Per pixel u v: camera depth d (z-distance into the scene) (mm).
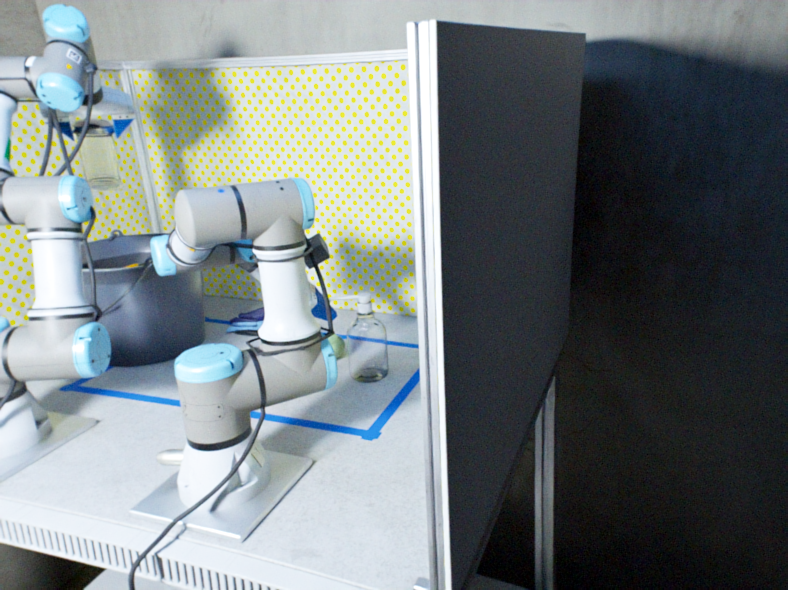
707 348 1523
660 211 1463
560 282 1304
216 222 844
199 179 1737
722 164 1394
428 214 605
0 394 1090
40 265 1068
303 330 935
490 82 714
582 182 1503
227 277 1809
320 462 1036
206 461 917
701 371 1544
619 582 1809
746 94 1342
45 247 1065
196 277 1458
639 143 1435
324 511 923
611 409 1655
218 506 923
